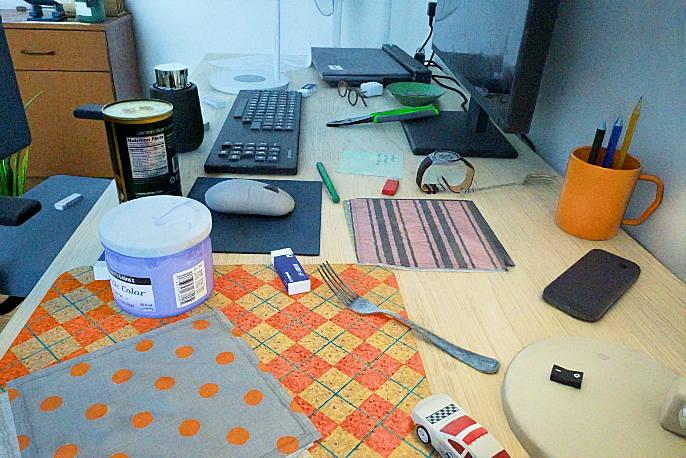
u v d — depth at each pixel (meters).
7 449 0.336
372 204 0.684
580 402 0.374
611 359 0.419
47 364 0.407
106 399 0.375
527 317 0.495
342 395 0.393
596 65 0.755
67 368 0.400
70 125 2.058
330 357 0.429
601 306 0.494
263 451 0.343
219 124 0.958
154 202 0.490
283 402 0.381
